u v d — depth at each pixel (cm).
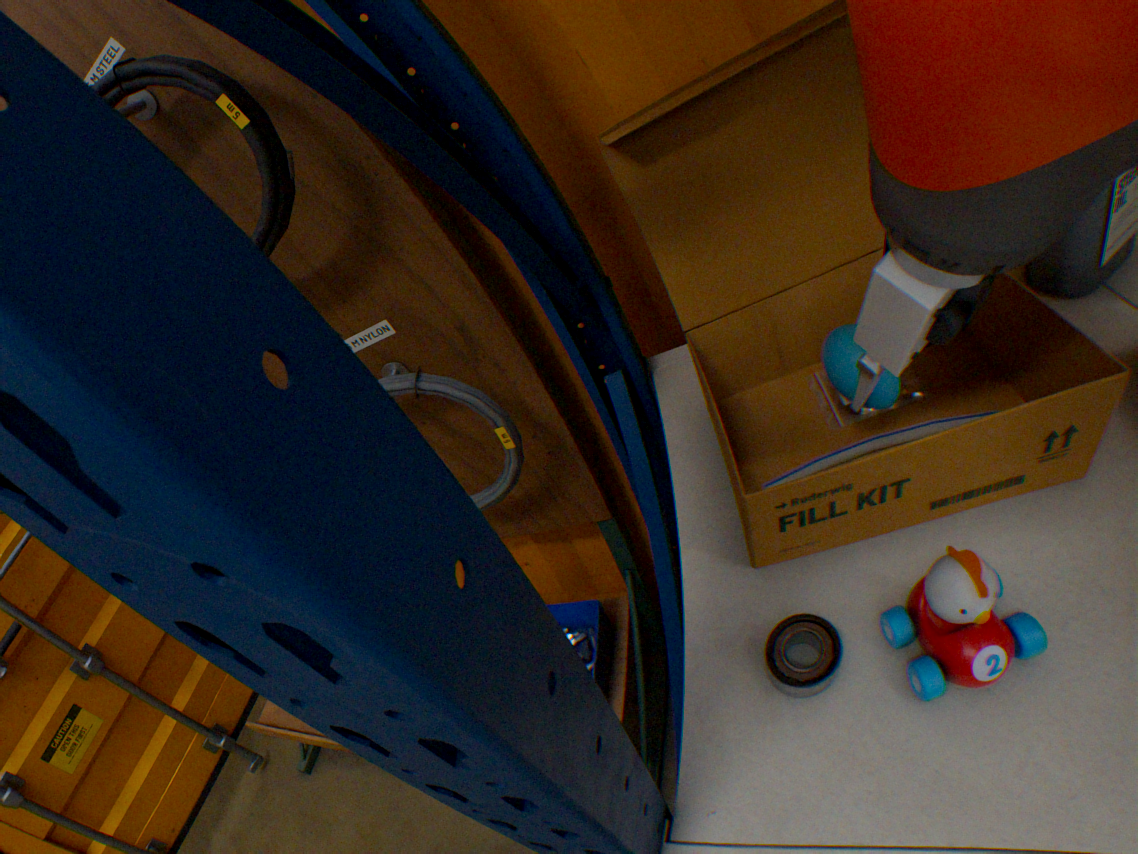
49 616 154.5
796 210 26.5
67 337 7.8
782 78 21.6
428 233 58.2
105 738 152.6
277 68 51.0
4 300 7.4
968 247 7.9
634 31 35.3
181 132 62.5
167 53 54.5
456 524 12.9
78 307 8.1
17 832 129.8
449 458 84.3
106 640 159.0
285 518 9.4
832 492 22.3
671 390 48.4
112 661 158.5
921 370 21.4
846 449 25.8
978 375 16.3
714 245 33.6
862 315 16.7
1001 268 7.2
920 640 14.9
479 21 45.9
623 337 49.3
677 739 51.4
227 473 8.9
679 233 35.3
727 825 21.0
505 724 12.4
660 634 91.2
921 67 5.7
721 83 25.5
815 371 32.2
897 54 6.4
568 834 19.6
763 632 27.1
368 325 72.9
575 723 15.6
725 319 36.2
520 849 91.2
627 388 53.5
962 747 10.1
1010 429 11.0
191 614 13.3
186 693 170.5
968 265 8.4
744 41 29.9
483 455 80.1
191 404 8.8
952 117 5.6
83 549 13.2
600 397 56.3
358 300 70.5
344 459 10.8
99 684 154.6
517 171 47.7
